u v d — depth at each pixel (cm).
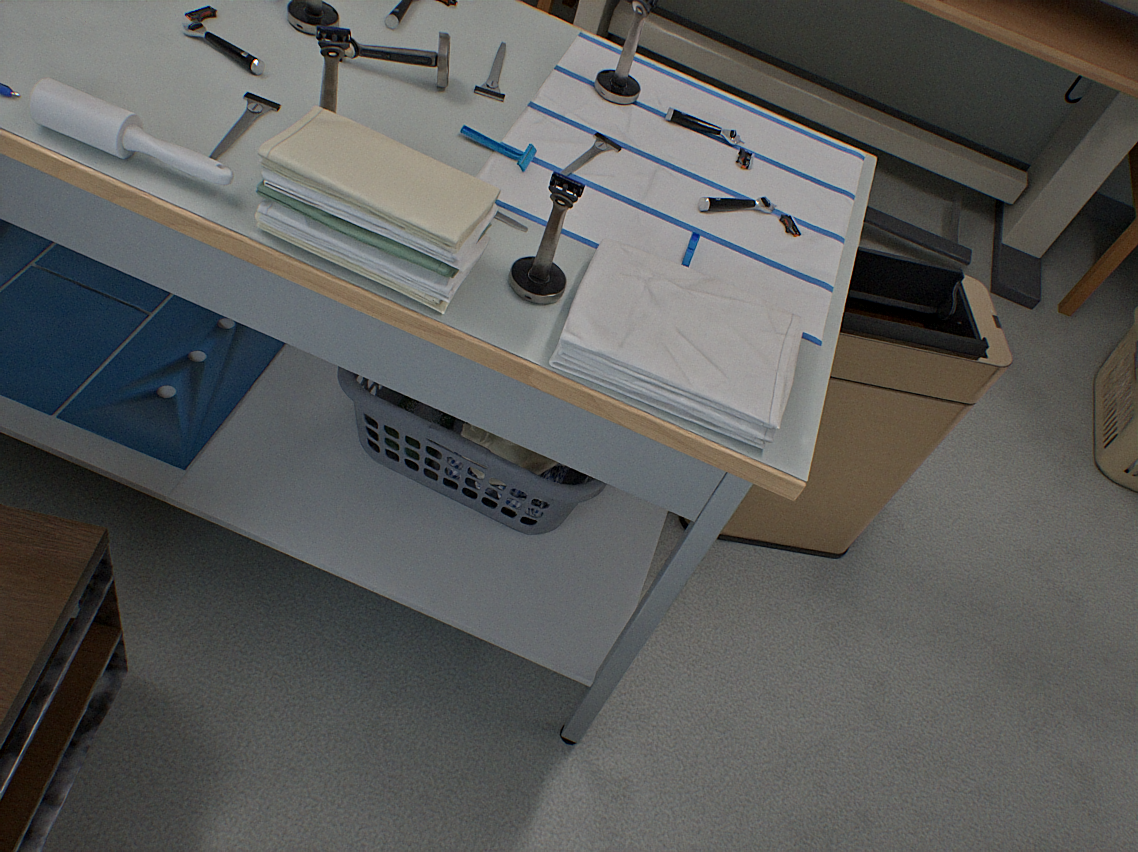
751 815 182.2
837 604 217.7
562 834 170.9
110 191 113.4
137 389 177.0
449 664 184.6
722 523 126.4
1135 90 259.6
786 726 195.5
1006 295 308.5
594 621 173.0
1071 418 280.8
